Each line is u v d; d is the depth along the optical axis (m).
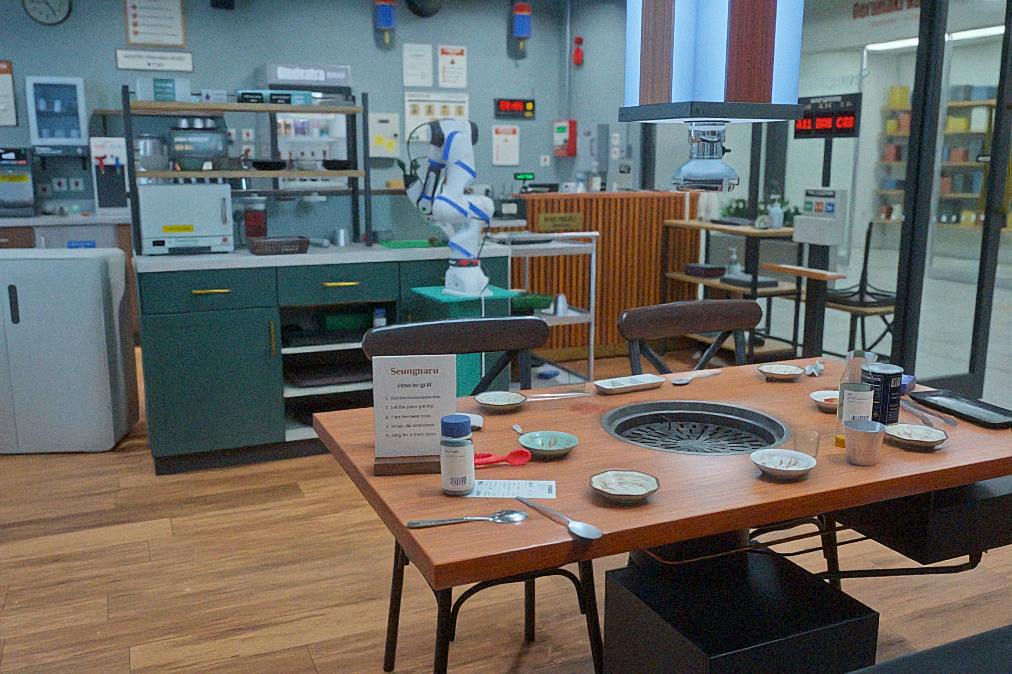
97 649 2.413
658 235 5.890
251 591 2.737
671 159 11.551
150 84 3.656
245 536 3.133
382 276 3.886
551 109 7.845
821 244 4.651
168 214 3.655
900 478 1.614
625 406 2.062
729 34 1.635
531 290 5.596
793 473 1.576
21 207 5.928
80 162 6.429
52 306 3.855
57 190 6.395
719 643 1.634
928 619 2.583
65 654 2.389
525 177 5.757
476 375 3.733
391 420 1.619
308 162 3.930
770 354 5.195
